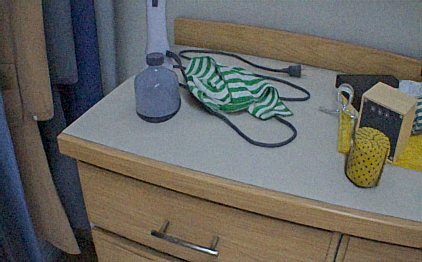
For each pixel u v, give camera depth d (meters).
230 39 0.987
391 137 0.549
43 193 0.792
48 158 0.863
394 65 0.842
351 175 0.523
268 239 0.561
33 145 0.739
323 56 0.909
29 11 0.578
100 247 0.747
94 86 0.829
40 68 0.631
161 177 0.567
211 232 0.599
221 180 0.536
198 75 0.799
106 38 0.852
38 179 0.777
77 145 0.614
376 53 0.850
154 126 0.662
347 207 0.485
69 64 0.713
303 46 0.919
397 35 0.834
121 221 0.678
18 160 0.782
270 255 0.574
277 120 0.687
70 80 0.730
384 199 0.493
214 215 0.581
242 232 0.574
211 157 0.584
